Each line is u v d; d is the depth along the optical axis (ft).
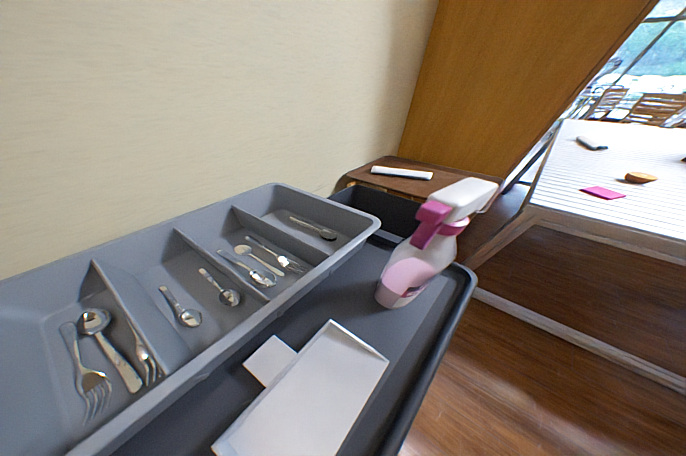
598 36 1.819
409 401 0.733
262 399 0.770
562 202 1.868
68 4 0.764
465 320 3.487
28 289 0.942
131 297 0.941
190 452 0.672
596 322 3.461
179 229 1.301
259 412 0.749
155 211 1.382
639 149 3.136
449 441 2.348
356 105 2.219
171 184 1.359
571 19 1.837
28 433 0.637
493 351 3.102
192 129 1.268
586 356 3.048
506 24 2.059
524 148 2.641
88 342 0.935
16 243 1.012
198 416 0.743
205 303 1.092
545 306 3.696
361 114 2.368
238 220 1.589
